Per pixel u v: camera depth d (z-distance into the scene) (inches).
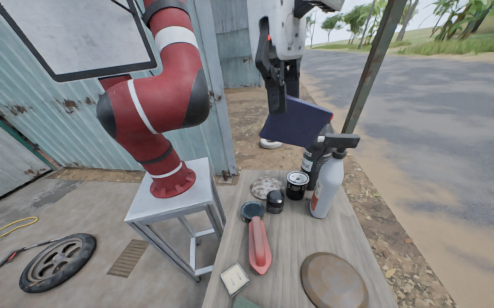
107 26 13.38
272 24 7.14
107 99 13.67
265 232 17.79
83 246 52.77
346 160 78.95
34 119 80.38
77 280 47.66
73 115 72.34
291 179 21.31
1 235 66.14
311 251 16.88
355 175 69.73
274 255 17.00
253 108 168.99
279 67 8.40
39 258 51.67
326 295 13.11
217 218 25.74
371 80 16.51
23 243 61.21
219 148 66.72
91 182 90.14
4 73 63.67
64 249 56.86
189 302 40.05
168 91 14.42
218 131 60.19
